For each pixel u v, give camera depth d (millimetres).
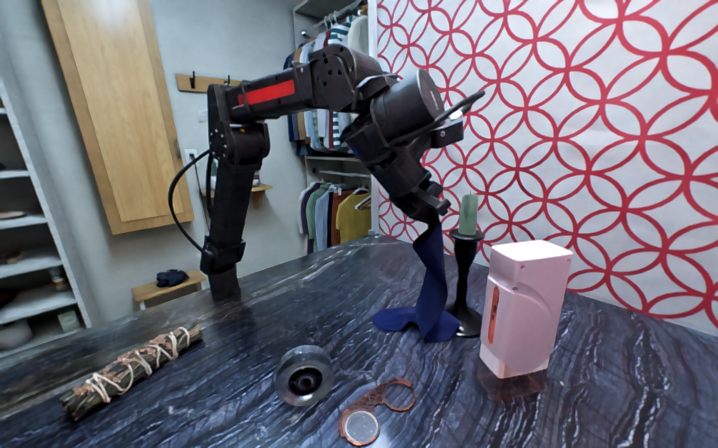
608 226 546
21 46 1277
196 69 1725
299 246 2478
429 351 459
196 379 418
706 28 414
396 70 828
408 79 281
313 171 2364
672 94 451
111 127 1403
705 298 473
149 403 381
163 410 371
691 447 309
